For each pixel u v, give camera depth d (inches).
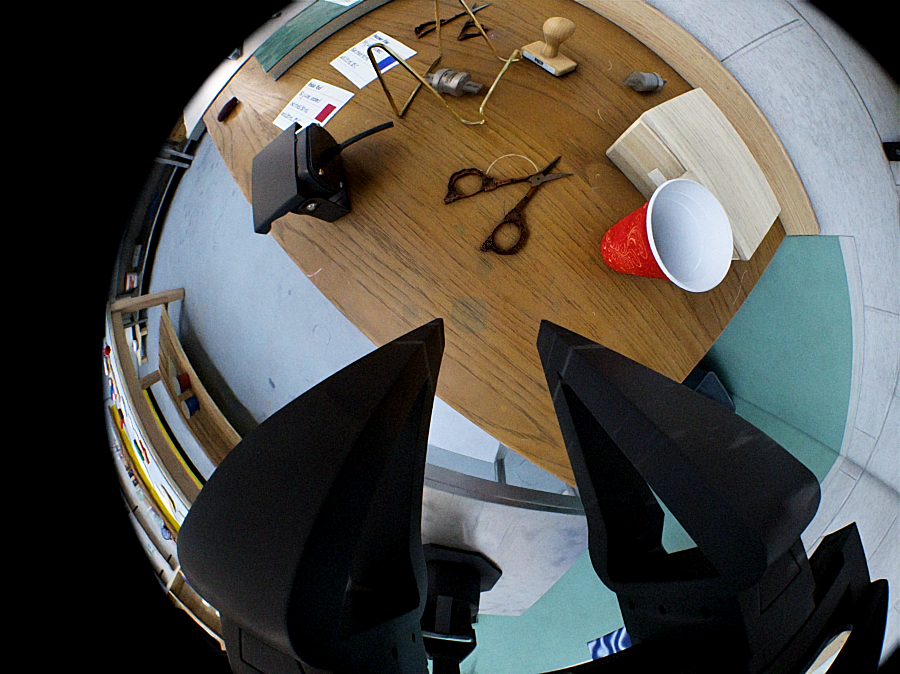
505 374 9.95
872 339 8.64
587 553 40.96
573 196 8.44
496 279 8.84
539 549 14.97
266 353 33.24
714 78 5.56
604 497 2.05
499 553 14.39
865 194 3.89
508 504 13.25
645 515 2.02
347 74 3.68
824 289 11.23
